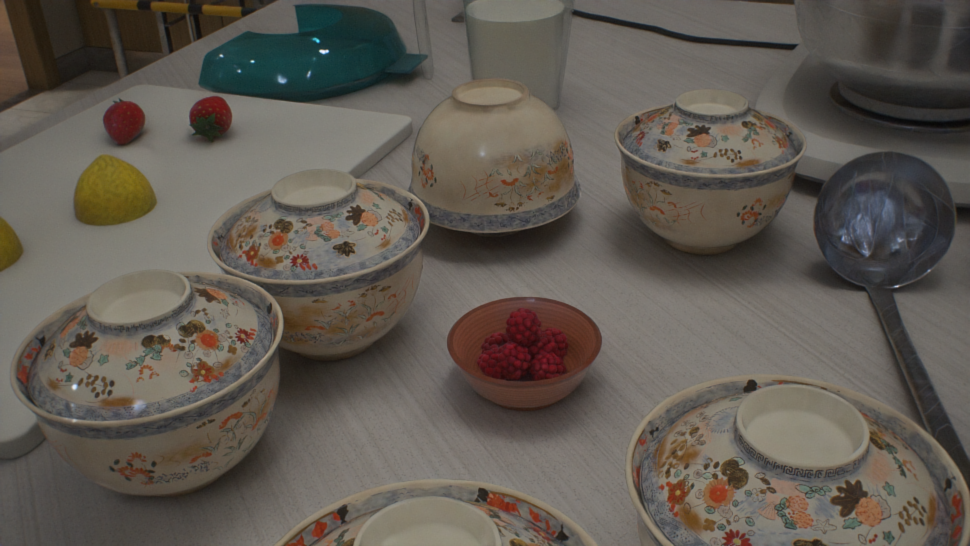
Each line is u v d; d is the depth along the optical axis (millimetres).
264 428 441
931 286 580
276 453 470
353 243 488
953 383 498
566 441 471
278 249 484
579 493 439
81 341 405
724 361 522
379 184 563
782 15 1082
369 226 497
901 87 658
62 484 456
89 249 632
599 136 797
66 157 768
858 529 306
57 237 649
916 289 578
